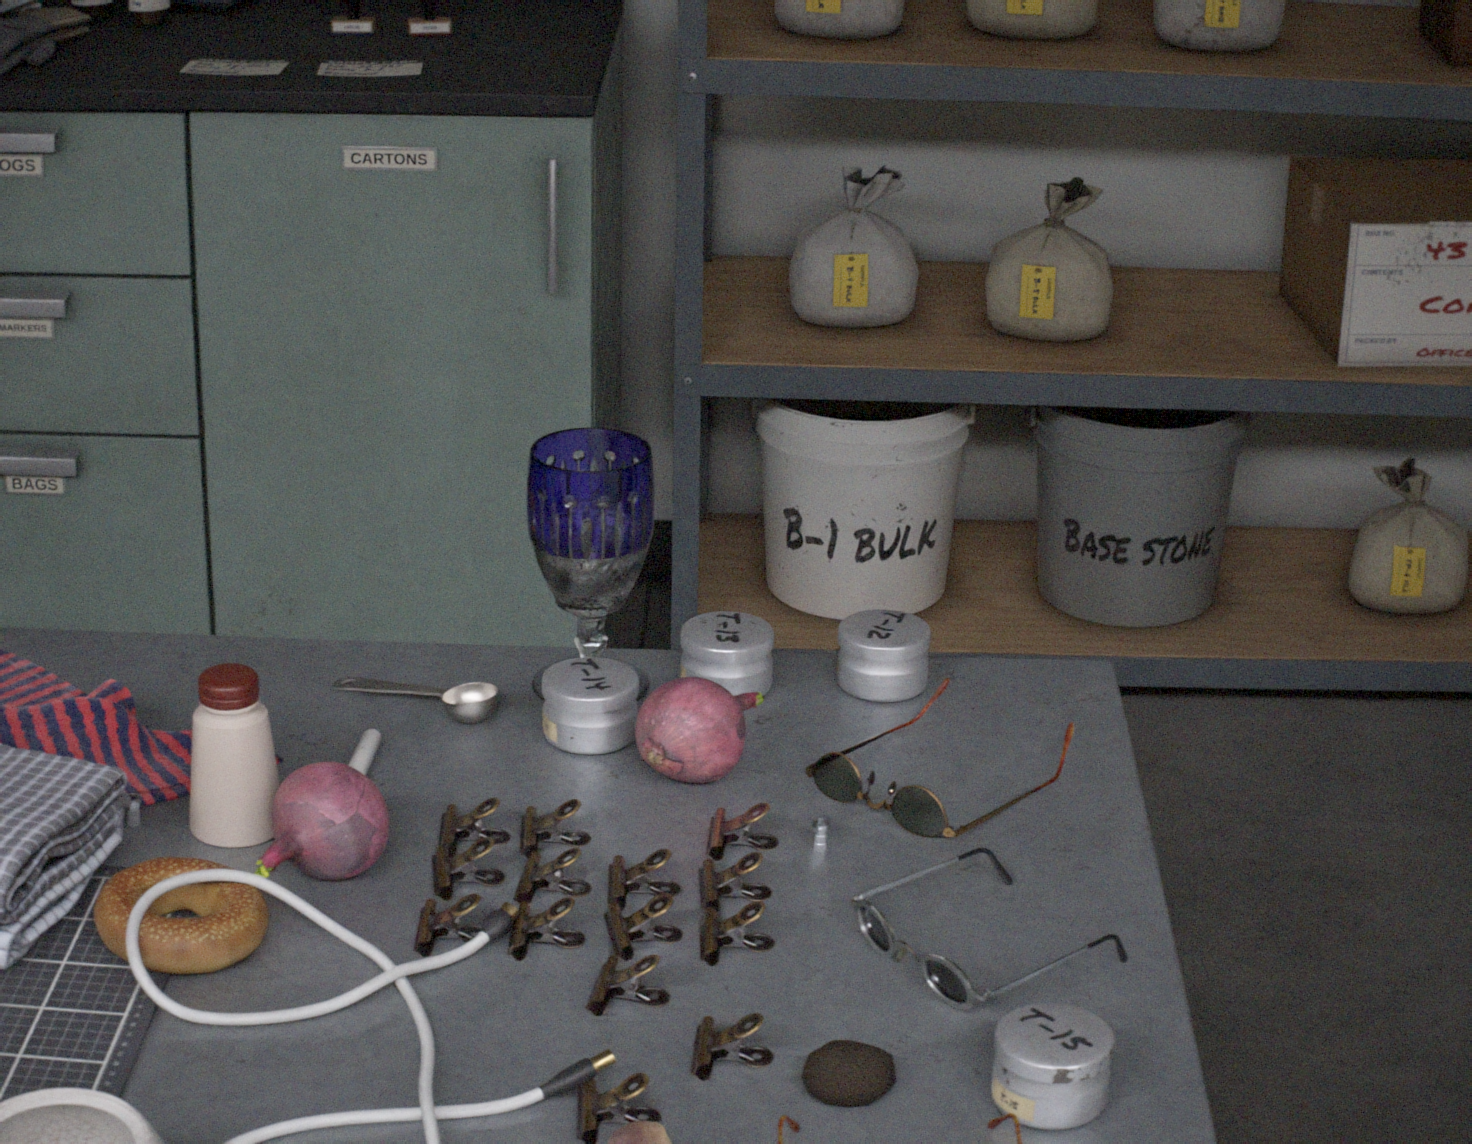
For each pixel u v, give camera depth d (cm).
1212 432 368.8
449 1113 147.7
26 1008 156.1
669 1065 153.3
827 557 377.0
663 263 401.9
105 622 363.8
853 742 189.6
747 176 396.6
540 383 349.0
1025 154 393.8
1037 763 187.0
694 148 347.4
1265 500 412.2
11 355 350.2
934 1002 159.5
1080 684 198.1
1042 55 347.9
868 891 166.8
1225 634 377.7
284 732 189.6
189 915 166.3
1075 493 374.6
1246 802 358.0
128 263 345.0
